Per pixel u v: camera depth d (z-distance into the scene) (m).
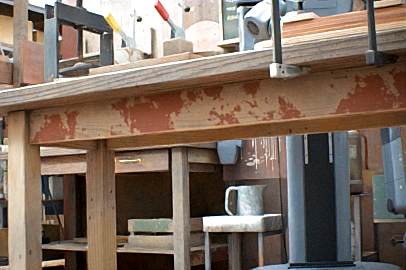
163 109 1.678
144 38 4.923
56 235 5.291
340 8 2.368
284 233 3.755
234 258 3.825
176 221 3.787
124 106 1.750
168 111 1.668
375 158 3.870
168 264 4.673
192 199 4.596
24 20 2.388
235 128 1.952
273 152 3.885
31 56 2.381
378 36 1.269
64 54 5.339
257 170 3.938
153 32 4.879
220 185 4.476
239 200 3.702
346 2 2.373
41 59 2.421
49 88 1.773
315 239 2.494
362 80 1.384
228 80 1.539
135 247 4.189
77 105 1.845
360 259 3.271
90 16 2.119
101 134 1.789
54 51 1.984
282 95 1.491
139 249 4.034
